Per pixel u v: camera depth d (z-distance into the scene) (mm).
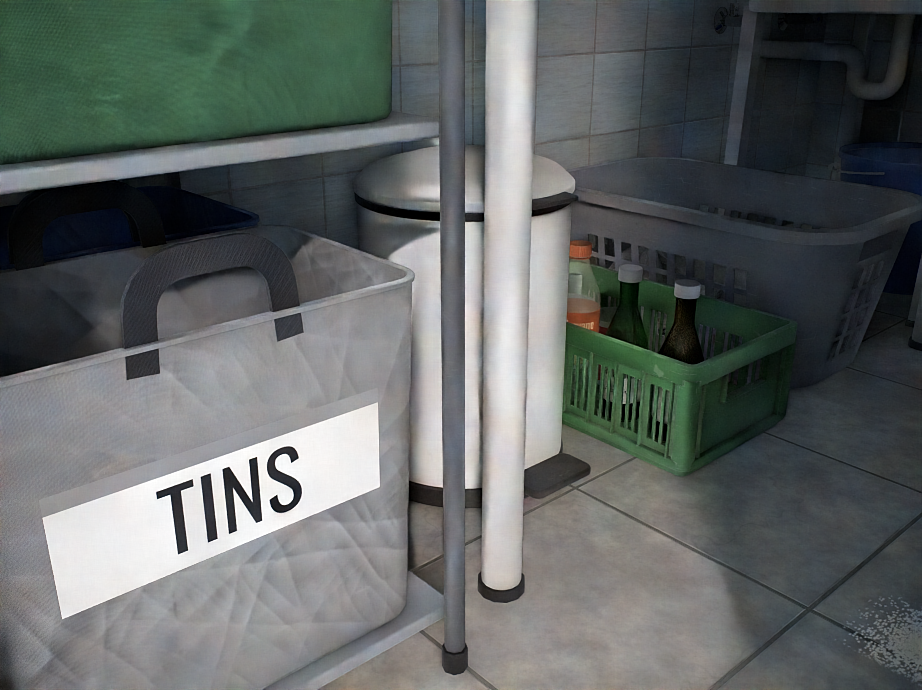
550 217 935
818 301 1240
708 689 754
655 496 1043
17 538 505
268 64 532
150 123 494
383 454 676
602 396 1148
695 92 1865
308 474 632
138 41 476
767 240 1214
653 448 1102
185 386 547
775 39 2010
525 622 834
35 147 457
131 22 471
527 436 1011
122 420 526
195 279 758
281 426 603
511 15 668
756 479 1080
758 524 988
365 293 615
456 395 675
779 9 1617
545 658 789
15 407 482
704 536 966
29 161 462
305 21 540
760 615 843
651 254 1377
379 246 946
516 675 769
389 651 798
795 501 1033
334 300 599
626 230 1396
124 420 527
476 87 1463
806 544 952
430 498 1017
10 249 672
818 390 1322
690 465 1070
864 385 1339
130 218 728
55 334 693
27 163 458
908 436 1184
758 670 775
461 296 648
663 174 1693
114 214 931
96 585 547
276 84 539
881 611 848
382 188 923
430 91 1403
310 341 599
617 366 1108
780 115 2113
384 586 722
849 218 1461
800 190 1517
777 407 1187
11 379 474
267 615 648
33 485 502
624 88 1711
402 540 722
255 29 519
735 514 1007
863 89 1776
